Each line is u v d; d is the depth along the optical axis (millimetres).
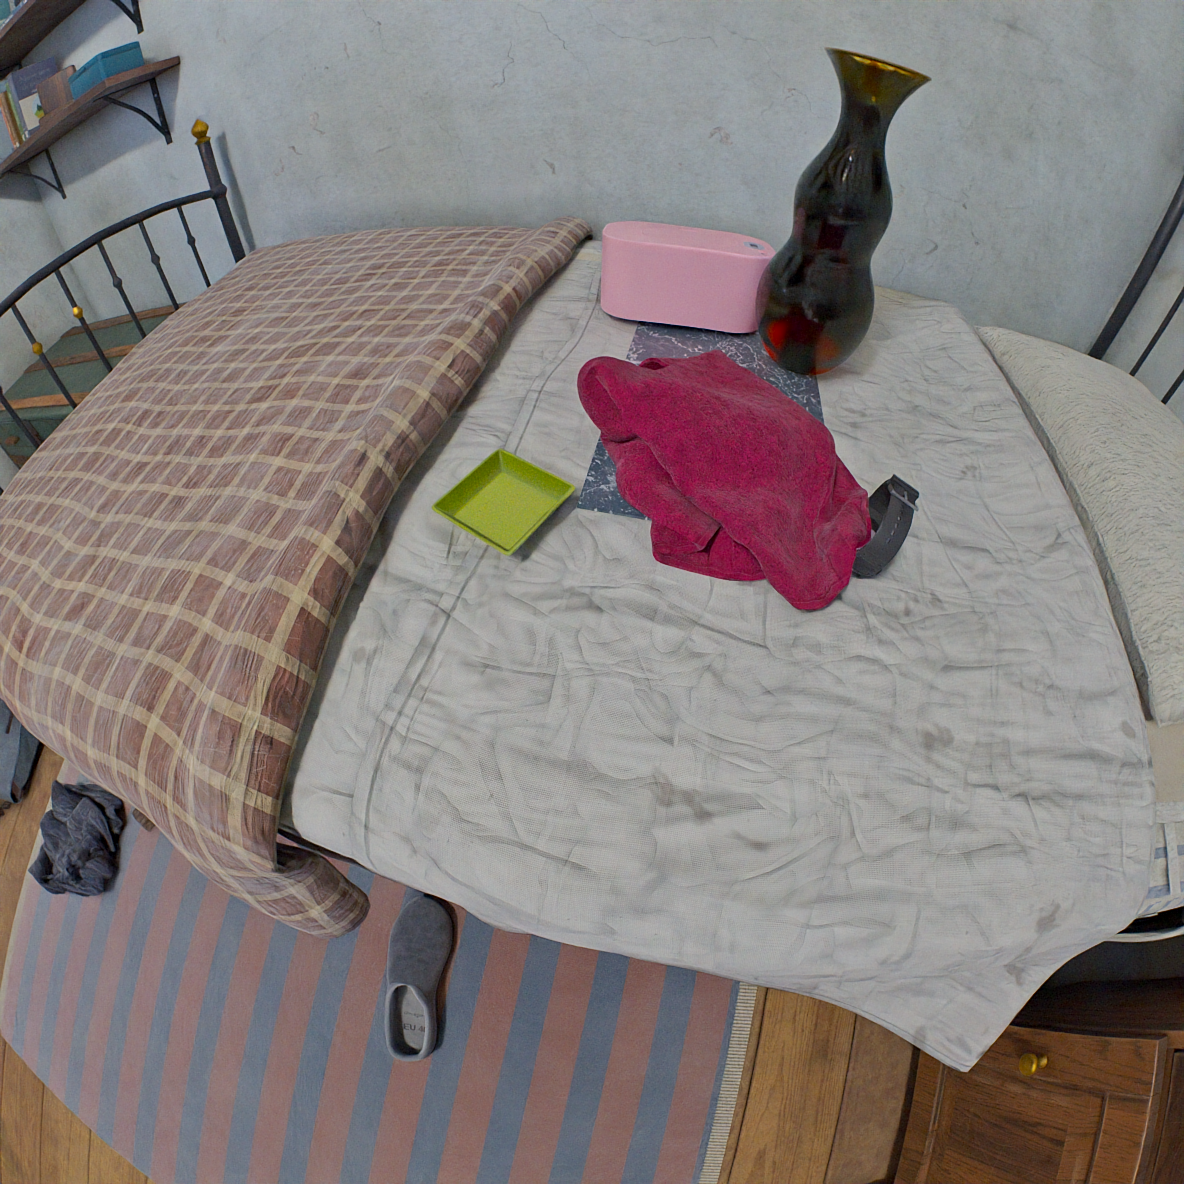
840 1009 633
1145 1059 173
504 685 339
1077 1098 216
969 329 593
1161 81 271
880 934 254
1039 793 283
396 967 596
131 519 399
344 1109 494
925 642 369
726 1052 598
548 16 526
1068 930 238
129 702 291
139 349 634
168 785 275
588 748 318
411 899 714
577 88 640
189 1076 457
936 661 360
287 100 633
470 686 337
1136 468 357
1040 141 491
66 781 709
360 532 368
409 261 714
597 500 429
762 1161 486
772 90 589
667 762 315
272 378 526
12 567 354
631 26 533
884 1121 506
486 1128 511
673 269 528
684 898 270
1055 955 260
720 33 521
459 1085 549
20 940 480
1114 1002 316
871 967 258
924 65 471
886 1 400
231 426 476
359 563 369
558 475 447
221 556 376
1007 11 329
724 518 388
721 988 659
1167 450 368
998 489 445
